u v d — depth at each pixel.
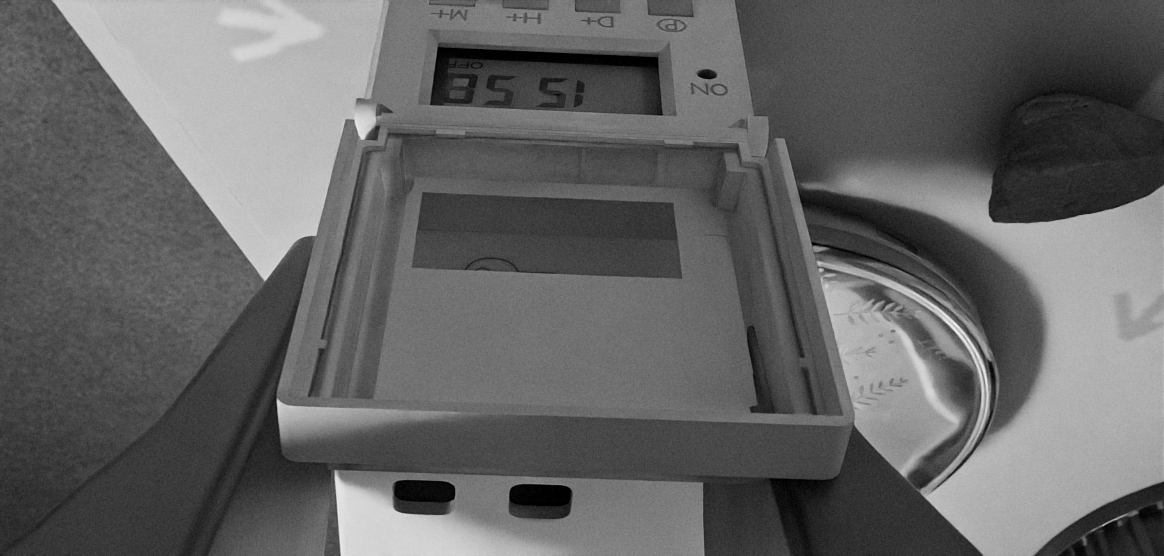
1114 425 0.256
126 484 0.094
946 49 0.197
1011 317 0.235
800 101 0.203
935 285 0.216
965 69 0.199
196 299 1.433
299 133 0.207
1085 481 0.268
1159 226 0.221
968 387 0.229
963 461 0.243
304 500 0.115
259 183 0.214
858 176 0.213
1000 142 0.208
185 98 0.203
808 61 0.198
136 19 0.193
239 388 0.103
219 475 0.095
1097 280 0.229
